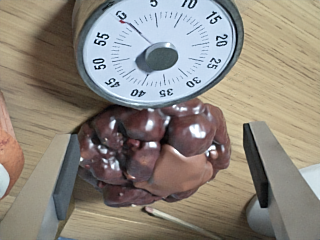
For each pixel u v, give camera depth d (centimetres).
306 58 29.2
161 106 26.4
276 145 14.7
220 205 41.4
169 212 40.9
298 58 29.1
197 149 29.1
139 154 29.3
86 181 32.5
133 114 28.6
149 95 25.8
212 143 31.4
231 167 37.1
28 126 29.8
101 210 38.9
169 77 25.0
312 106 32.9
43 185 13.8
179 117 29.0
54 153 15.2
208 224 43.8
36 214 12.7
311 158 37.9
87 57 23.0
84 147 29.8
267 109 32.3
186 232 44.3
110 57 23.2
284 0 25.5
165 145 29.3
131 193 32.2
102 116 29.0
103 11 21.0
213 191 39.5
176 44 23.4
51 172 14.3
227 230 45.3
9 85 26.9
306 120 34.0
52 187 13.7
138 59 23.6
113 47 22.8
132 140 29.3
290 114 33.2
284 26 26.9
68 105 28.9
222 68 25.1
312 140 36.0
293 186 12.9
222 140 30.6
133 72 24.3
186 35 23.0
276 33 27.2
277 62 29.0
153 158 29.6
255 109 32.1
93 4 21.3
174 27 22.6
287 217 11.9
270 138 15.1
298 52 28.7
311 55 29.1
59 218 13.9
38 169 14.5
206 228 44.3
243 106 31.7
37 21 24.0
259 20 26.3
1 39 24.5
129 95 25.5
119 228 41.6
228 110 31.8
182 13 22.0
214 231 45.0
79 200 37.2
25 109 28.6
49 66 26.3
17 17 23.7
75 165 15.7
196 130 28.5
